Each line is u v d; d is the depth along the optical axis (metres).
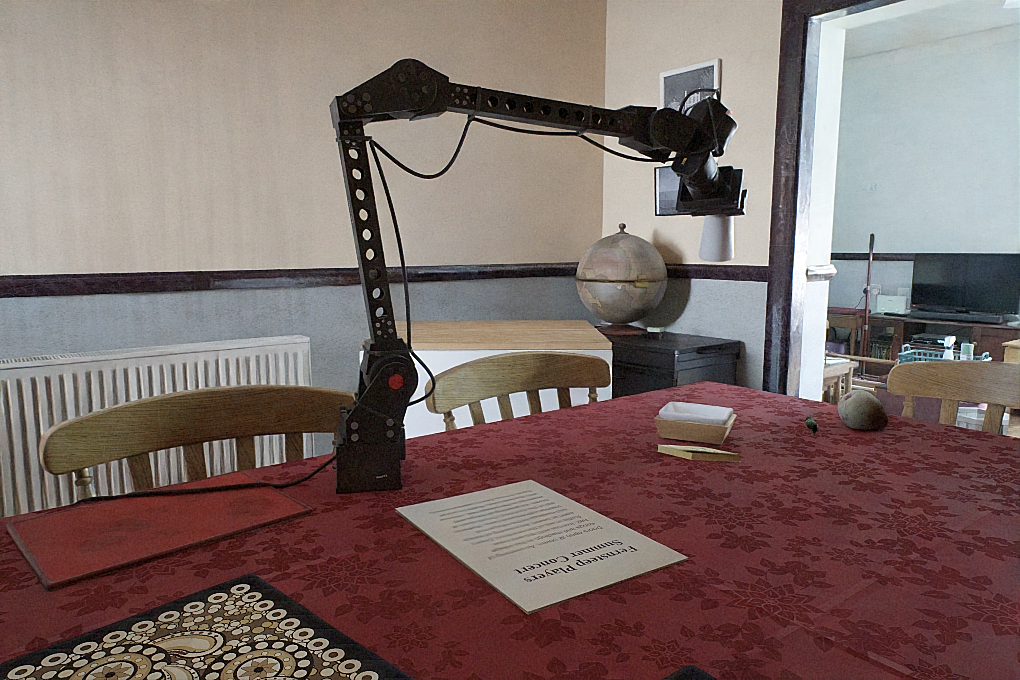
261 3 2.426
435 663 0.573
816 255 2.858
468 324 2.604
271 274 2.526
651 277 2.962
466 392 1.424
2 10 2.006
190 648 0.589
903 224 5.797
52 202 2.122
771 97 2.763
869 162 5.969
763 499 0.936
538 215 3.274
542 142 3.243
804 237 2.767
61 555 0.761
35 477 2.054
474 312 3.109
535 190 3.247
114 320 2.254
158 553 0.763
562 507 0.901
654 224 3.272
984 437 1.234
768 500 0.932
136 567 0.744
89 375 2.115
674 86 3.095
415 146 2.844
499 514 0.878
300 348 2.500
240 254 2.469
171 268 2.339
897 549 0.785
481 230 3.086
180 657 0.577
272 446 2.480
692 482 1.001
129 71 2.208
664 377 2.677
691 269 3.106
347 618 0.641
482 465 1.078
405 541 0.805
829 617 0.643
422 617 0.642
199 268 2.392
